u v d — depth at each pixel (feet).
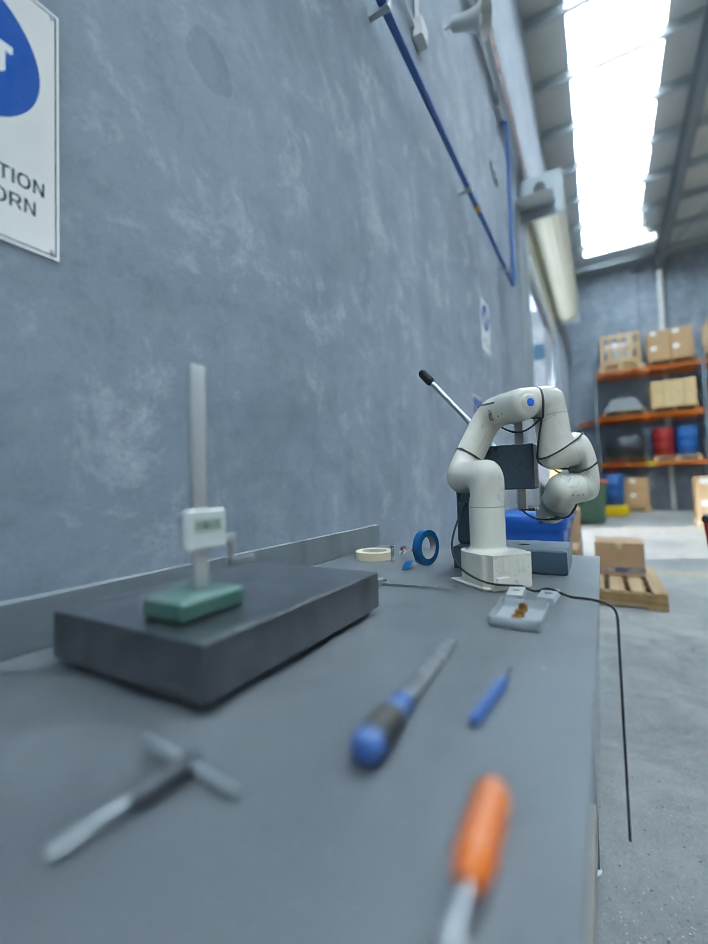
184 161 3.315
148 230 3.015
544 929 0.736
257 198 4.030
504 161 16.560
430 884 0.825
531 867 0.855
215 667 1.487
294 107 4.620
